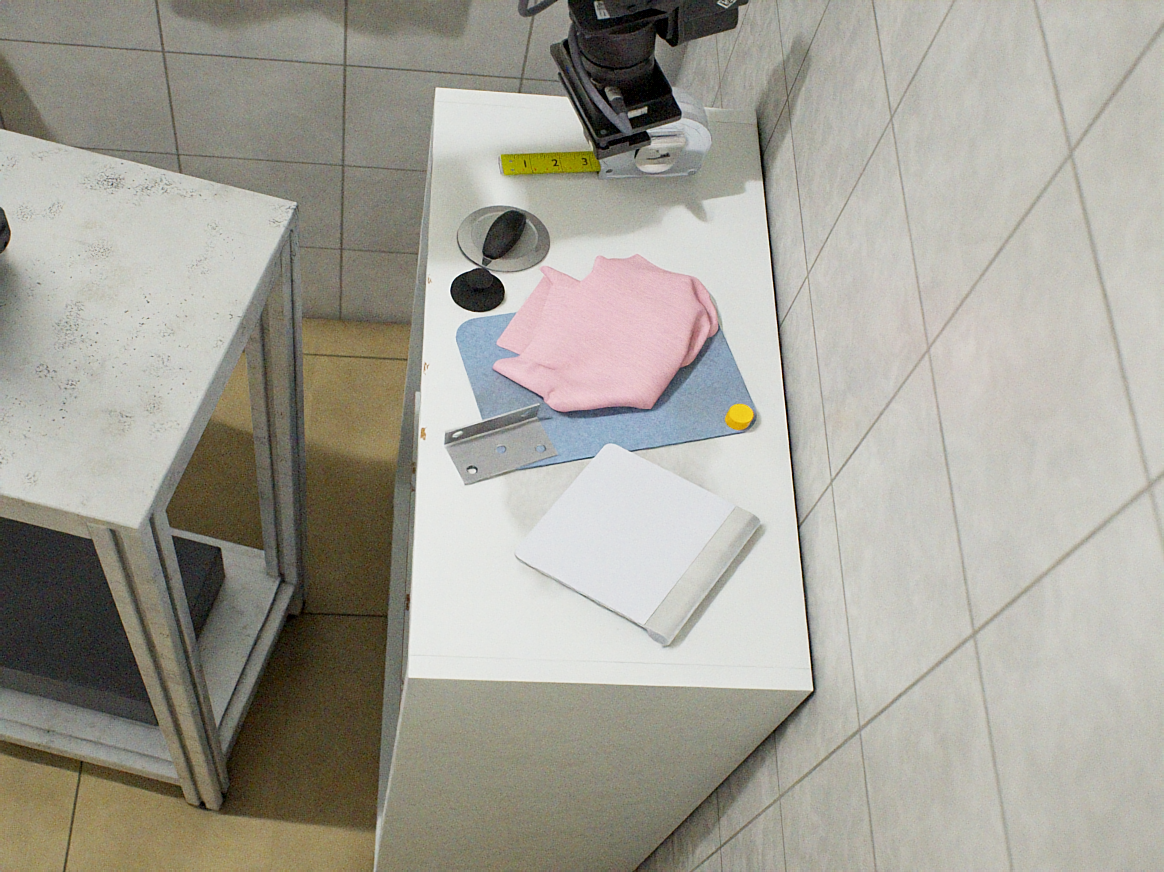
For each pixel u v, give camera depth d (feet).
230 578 6.213
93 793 6.175
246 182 6.472
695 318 3.968
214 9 5.516
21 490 3.494
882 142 3.362
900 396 3.140
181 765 5.554
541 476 3.782
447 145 4.301
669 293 3.999
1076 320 2.369
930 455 2.950
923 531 2.960
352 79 5.868
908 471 3.065
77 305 3.771
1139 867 2.074
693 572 3.628
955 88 2.945
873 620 3.215
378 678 6.572
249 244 3.929
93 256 3.853
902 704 3.012
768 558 3.738
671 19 3.662
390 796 4.540
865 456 3.337
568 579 3.602
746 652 3.600
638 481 3.766
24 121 6.096
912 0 3.226
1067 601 2.337
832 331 3.641
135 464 3.563
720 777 4.337
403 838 5.097
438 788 4.449
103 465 3.552
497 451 3.790
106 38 5.655
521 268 4.088
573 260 4.143
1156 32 2.178
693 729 3.874
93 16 5.548
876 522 3.237
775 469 3.873
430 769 4.244
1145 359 2.148
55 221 3.894
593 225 4.214
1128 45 2.259
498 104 4.404
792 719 3.761
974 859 2.619
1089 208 2.350
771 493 3.835
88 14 5.538
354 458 7.117
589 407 3.825
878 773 3.123
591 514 3.706
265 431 5.027
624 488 3.752
